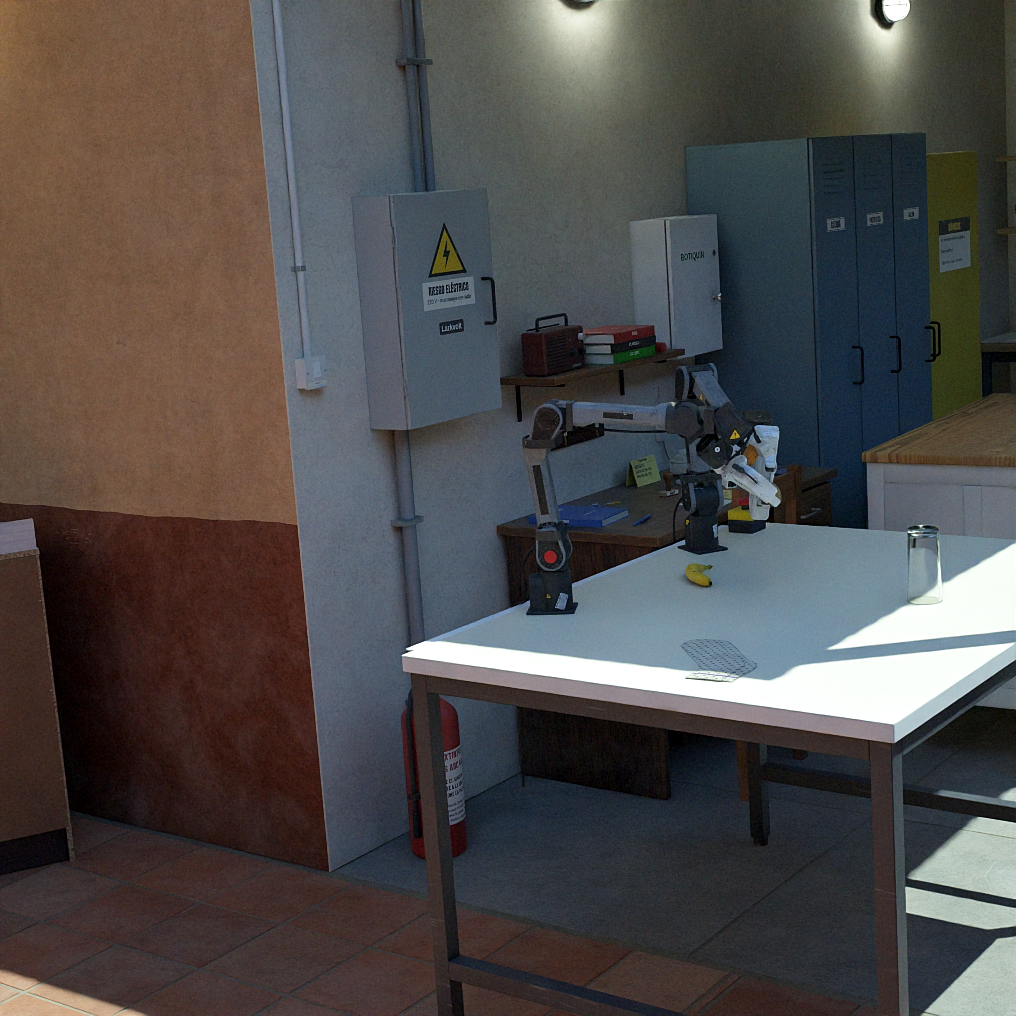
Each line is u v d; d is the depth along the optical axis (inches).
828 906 163.87
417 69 183.54
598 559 193.37
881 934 114.03
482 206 185.98
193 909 173.45
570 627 139.09
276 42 167.16
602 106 213.03
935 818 183.57
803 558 157.30
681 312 218.98
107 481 189.68
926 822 182.65
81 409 189.98
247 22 165.44
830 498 221.18
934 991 145.94
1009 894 163.74
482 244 186.34
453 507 193.70
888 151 236.02
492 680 129.32
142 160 177.22
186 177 174.01
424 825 136.80
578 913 166.18
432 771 135.21
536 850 182.43
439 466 191.31
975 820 182.26
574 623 140.23
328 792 179.57
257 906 173.08
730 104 237.95
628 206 218.91
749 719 116.53
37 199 187.76
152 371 182.22
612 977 152.60
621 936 160.54
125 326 183.35
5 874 186.15
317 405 175.07
